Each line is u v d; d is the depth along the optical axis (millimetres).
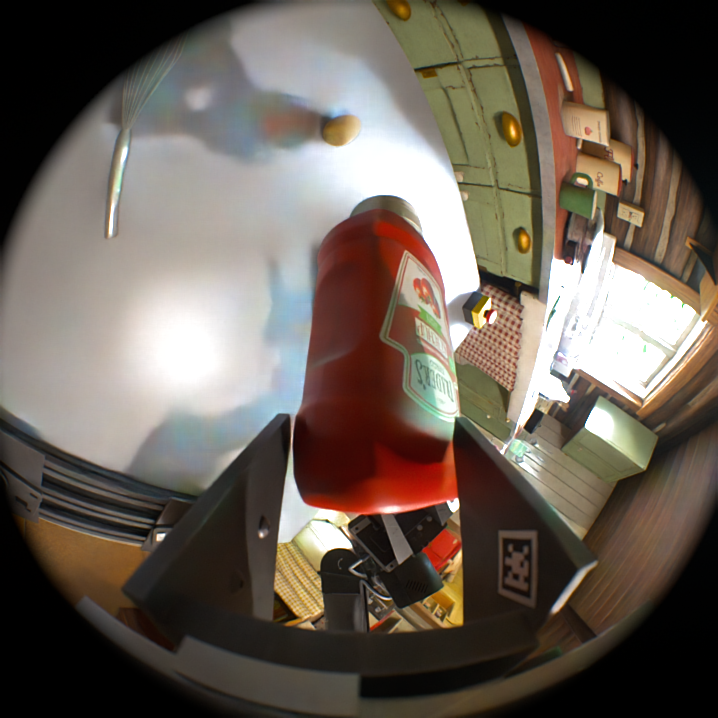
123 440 276
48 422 177
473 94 376
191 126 167
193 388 330
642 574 567
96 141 101
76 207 127
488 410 2204
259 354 380
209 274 278
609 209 693
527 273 780
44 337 151
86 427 226
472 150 526
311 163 281
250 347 364
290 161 264
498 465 58
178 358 297
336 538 2287
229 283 301
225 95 164
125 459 286
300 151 263
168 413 316
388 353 88
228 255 282
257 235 293
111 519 262
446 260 560
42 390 163
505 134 408
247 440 439
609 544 1188
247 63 147
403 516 263
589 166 454
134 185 165
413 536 243
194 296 278
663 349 931
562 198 454
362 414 76
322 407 83
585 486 2011
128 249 196
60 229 123
